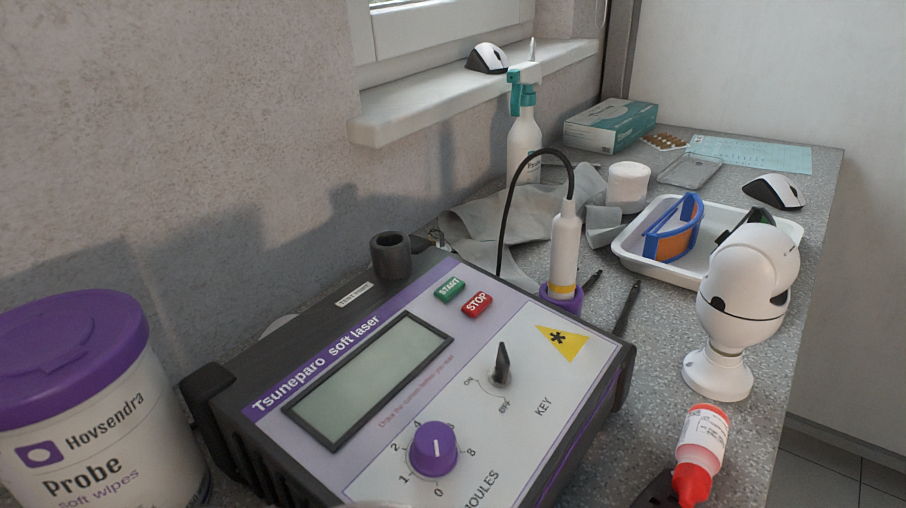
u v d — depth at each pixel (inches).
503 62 30.53
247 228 21.13
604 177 35.18
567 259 17.43
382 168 26.77
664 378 18.99
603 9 43.61
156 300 18.85
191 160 18.41
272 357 14.90
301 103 21.52
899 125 35.66
